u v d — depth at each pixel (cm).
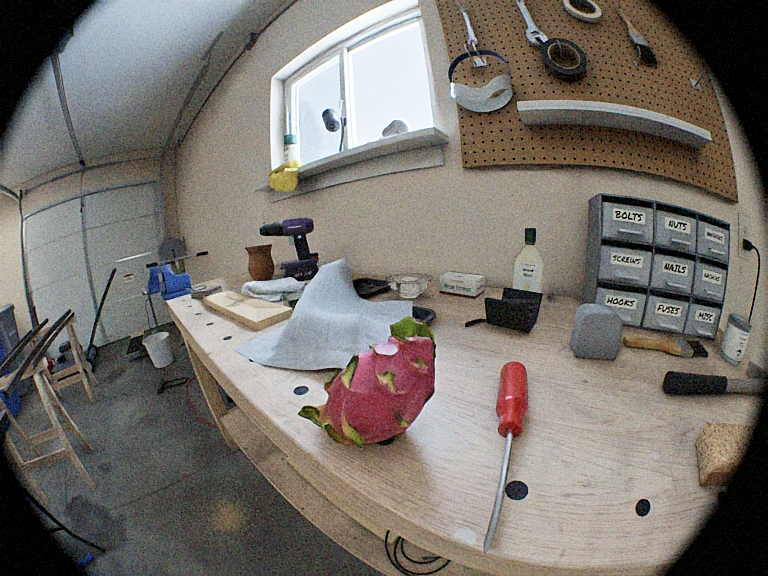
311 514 59.0
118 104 104.9
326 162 78.2
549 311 44.5
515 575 7.9
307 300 39.9
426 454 18.0
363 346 29.9
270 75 100.1
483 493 13.5
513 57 39.9
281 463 79.2
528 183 52.2
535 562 7.0
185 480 81.2
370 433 17.1
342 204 91.6
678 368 17.0
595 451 13.5
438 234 71.6
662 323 26.2
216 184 168.7
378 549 47.4
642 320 30.0
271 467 76.8
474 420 21.1
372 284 71.5
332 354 30.0
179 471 85.4
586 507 9.1
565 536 7.8
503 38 38.6
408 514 12.9
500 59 42.2
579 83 32.7
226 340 41.3
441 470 16.3
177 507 64.3
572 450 14.7
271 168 115.3
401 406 16.7
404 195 75.0
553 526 9.0
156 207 261.9
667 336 25.1
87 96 60.2
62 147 87.5
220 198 167.3
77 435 59.6
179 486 76.4
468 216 64.6
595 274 36.0
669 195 28.0
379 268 88.5
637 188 34.2
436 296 59.7
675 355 19.8
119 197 213.0
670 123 16.1
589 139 37.3
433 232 72.5
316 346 32.0
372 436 17.3
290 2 76.3
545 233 52.9
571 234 48.8
